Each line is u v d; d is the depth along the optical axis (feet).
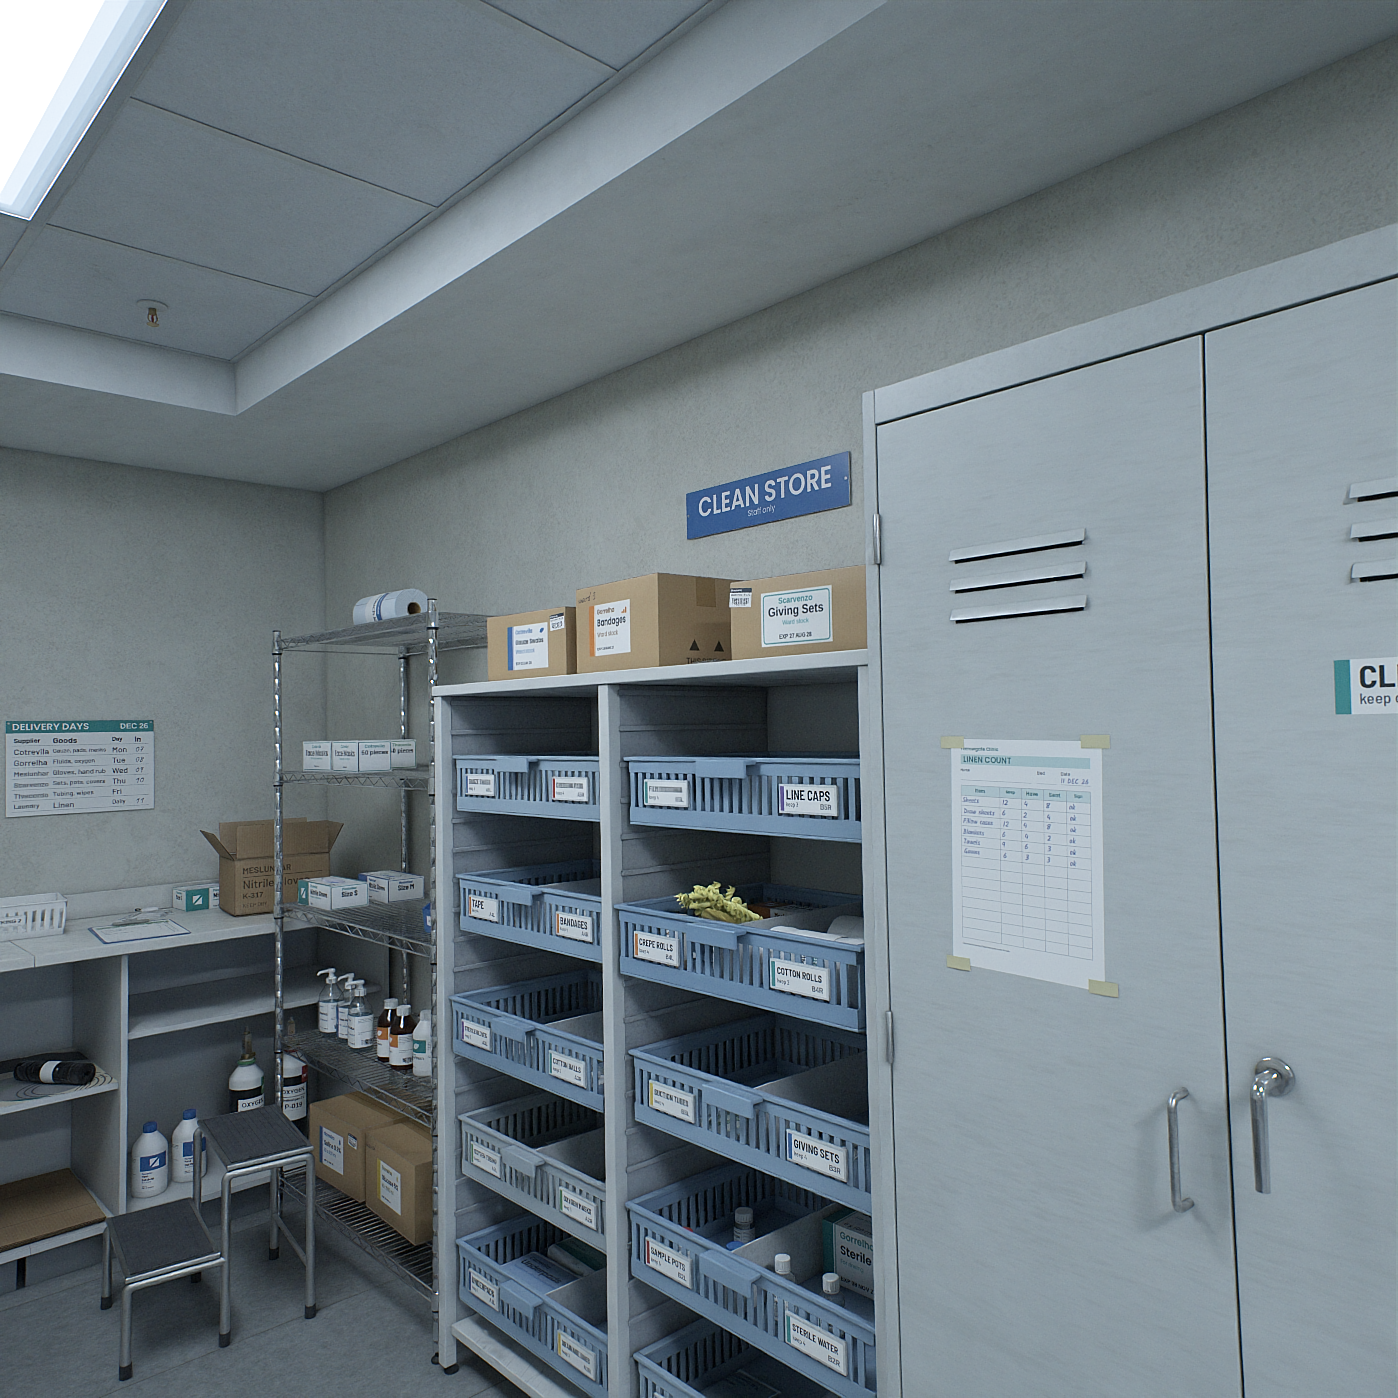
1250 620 3.849
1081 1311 4.322
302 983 12.235
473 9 5.389
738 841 7.568
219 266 8.252
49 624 11.573
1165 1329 4.079
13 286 8.598
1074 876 4.332
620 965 6.744
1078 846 4.319
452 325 8.134
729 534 8.176
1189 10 4.773
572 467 9.673
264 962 12.895
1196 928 3.984
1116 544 4.210
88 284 8.561
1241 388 3.878
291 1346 8.757
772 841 7.771
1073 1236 4.344
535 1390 7.474
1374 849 3.570
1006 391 4.568
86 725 11.749
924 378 4.872
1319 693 3.688
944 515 4.793
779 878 7.719
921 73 5.148
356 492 12.900
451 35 5.597
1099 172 6.023
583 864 9.170
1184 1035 4.018
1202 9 4.770
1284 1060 3.770
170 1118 12.174
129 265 8.225
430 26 5.527
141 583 12.176
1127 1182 4.180
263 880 11.585
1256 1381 3.849
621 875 6.851
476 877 8.191
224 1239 8.806
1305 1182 3.726
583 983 9.231
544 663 7.925
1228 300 3.911
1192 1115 3.999
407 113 6.275
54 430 10.770
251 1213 11.169
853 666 5.404
